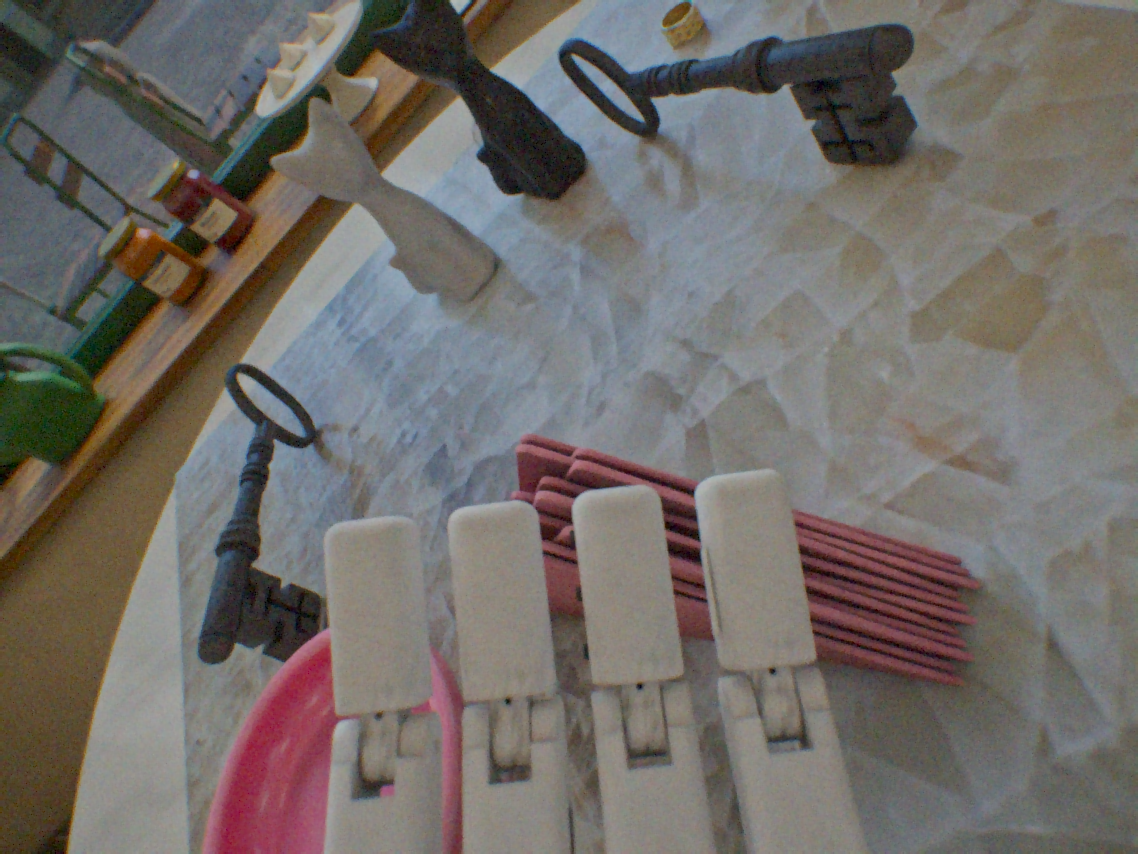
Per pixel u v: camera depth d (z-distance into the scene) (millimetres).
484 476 306
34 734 1456
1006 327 202
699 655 212
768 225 275
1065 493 175
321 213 1099
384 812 100
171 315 1245
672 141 336
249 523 326
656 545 108
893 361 218
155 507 1289
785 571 105
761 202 283
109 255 1132
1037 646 164
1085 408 181
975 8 263
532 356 325
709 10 369
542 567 114
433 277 376
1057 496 176
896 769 170
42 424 1166
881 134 241
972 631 173
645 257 309
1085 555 167
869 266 239
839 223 255
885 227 242
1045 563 171
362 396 399
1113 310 188
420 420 354
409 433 355
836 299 241
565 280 336
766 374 244
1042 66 235
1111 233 197
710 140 320
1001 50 248
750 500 107
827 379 229
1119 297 188
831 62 227
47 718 1448
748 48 253
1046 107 227
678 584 169
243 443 461
